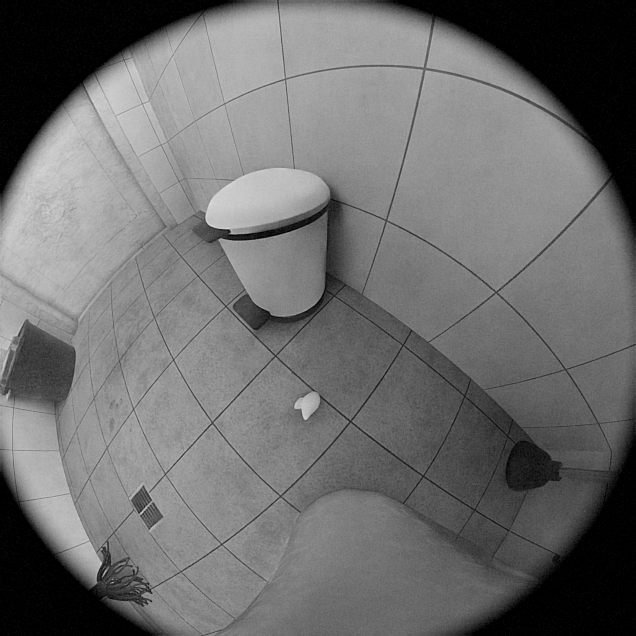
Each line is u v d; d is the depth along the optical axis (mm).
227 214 152
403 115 86
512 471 171
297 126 157
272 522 204
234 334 367
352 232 278
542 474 109
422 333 336
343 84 80
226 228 160
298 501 224
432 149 99
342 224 278
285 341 355
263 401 305
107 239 425
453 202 130
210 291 427
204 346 357
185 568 124
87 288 439
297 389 314
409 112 79
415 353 331
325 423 285
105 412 277
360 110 103
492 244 126
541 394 151
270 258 206
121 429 263
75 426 239
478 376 273
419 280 253
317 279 297
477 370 267
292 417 292
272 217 155
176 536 165
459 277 192
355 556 72
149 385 317
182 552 146
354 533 107
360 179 187
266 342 356
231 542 177
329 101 106
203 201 584
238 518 204
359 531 109
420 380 307
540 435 173
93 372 329
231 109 159
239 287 425
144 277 496
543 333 119
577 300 62
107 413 276
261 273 231
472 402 274
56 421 227
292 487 236
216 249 510
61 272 286
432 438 256
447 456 235
